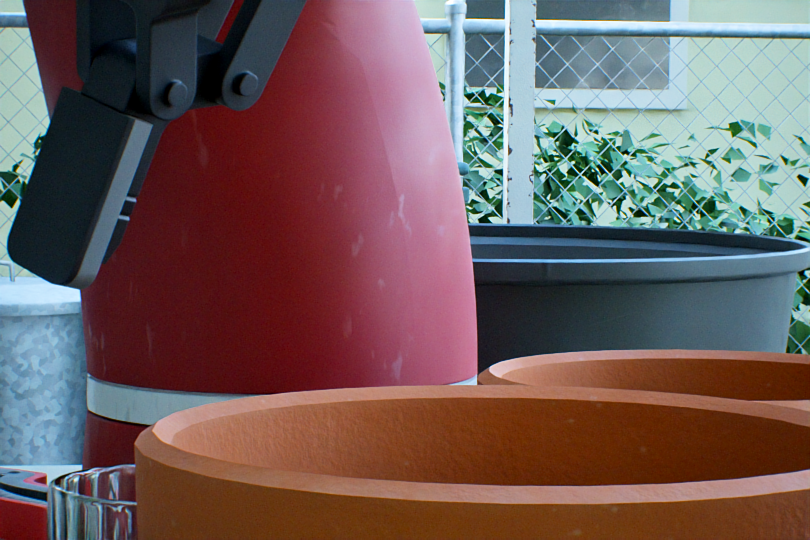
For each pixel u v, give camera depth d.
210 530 0.416
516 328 0.954
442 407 0.531
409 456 0.529
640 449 0.524
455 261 0.783
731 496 0.398
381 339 0.755
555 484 0.531
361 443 0.524
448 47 5.282
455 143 5.292
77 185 0.471
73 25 0.743
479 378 0.671
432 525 0.392
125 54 0.473
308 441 0.517
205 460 0.421
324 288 0.747
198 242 0.745
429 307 0.769
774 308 1.024
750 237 1.153
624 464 0.526
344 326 0.750
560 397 0.531
